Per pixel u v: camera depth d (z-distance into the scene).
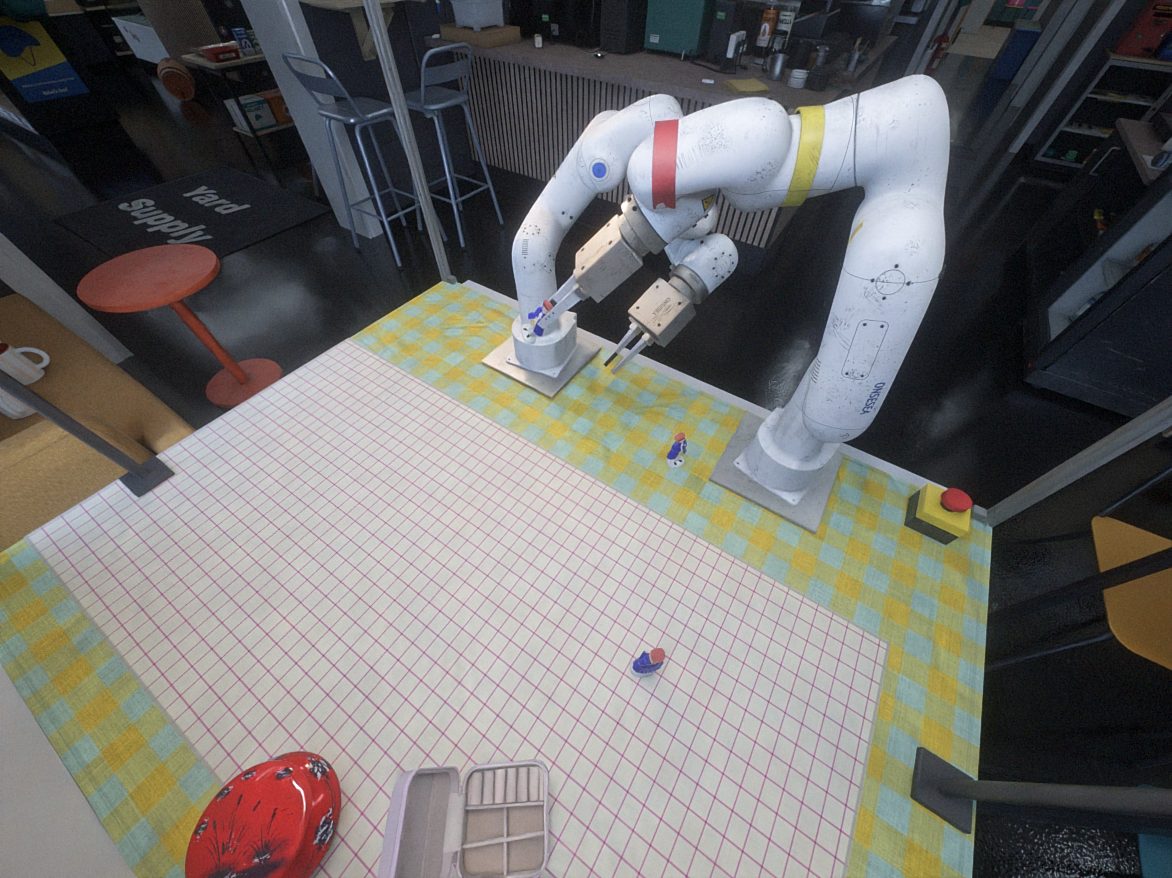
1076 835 1.081
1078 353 1.912
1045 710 1.250
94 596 0.621
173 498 0.723
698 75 2.180
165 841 0.465
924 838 0.484
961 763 0.528
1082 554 1.562
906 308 0.388
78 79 3.506
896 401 2.027
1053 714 1.244
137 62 5.418
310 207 3.073
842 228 3.120
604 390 0.913
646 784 0.506
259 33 2.144
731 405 0.896
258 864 0.391
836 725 0.548
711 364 2.153
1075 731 1.220
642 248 0.550
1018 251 2.979
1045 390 2.103
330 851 0.463
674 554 0.686
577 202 0.783
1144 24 3.259
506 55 2.381
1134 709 1.258
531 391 0.905
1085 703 1.264
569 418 0.861
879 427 1.921
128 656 0.574
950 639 0.618
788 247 2.922
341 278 2.536
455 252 2.758
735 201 0.472
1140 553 1.081
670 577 0.662
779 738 0.538
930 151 0.381
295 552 0.670
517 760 0.517
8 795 0.426
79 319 1.870
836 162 0.407
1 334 1.496
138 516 0.701
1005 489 1.731
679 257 0.758
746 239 2.558
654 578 0.661
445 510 0.724
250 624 0.603
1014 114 5.078
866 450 1.836
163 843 0.464
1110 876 1.036
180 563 0.654
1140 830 0.711
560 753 0.522
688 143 0.431
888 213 0.389
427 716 0.542
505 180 3.225
